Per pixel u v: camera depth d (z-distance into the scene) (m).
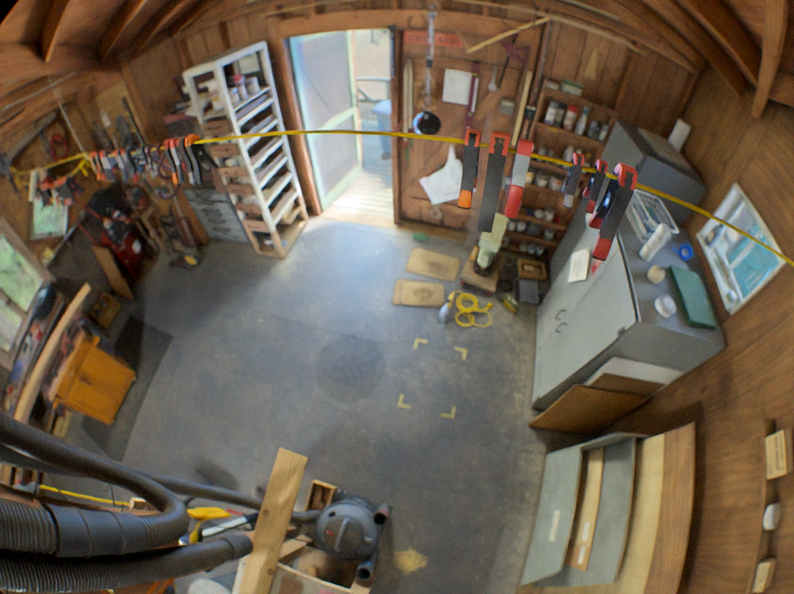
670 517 0.758
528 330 2.532
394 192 2.802
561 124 1.843
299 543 1.419
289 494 1.088
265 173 2.283
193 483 0.890
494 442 2.033
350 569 1.349
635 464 1.170
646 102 1.389
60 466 0.282
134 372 2.085
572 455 1.570
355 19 1.436
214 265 2.910
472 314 2.614
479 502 1.798
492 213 0.558
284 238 3.023
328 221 3.233
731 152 0.852
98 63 0.754
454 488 1.859
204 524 1.572
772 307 0.640
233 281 2.790
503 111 1.890
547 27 1.206
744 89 0.572
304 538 1.559
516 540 1.623
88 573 0.127
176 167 0.723
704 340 0.963
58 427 1.577
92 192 2.002
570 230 2.378
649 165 1.230
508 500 1.794
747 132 0.675
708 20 0.298
